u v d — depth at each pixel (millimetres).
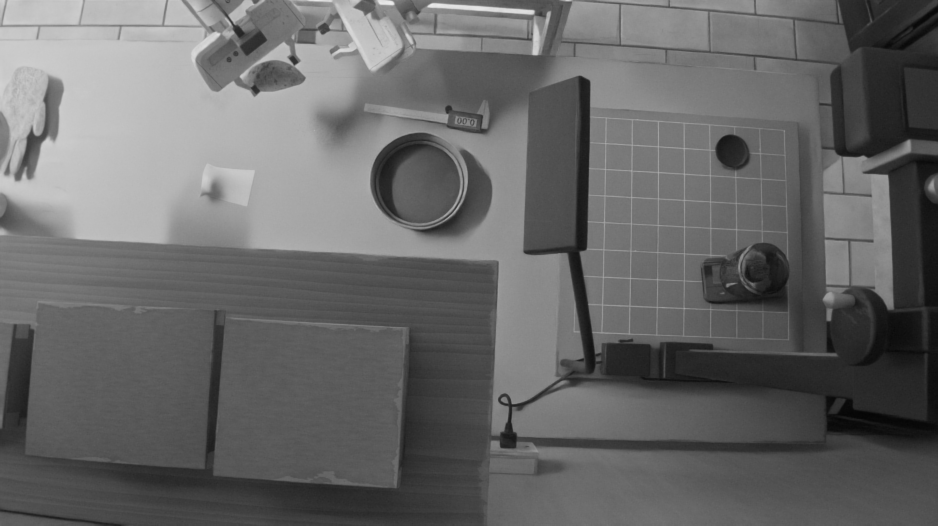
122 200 1176
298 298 570
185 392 505
